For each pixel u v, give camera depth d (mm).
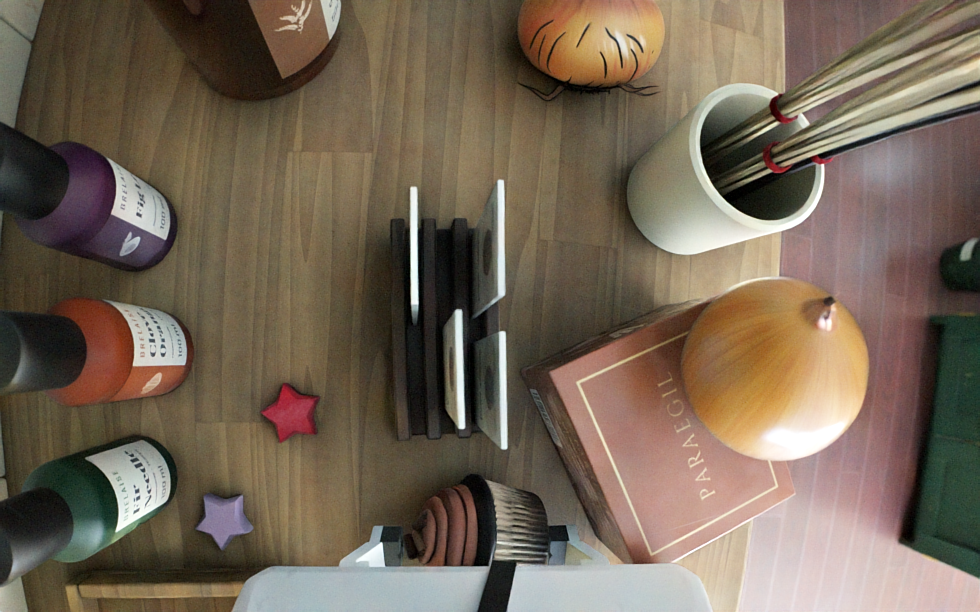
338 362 298
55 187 156
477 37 264
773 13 288
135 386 222
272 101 252
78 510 200
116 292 260
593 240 309
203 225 262
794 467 1358
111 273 256
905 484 1452
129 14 214
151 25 220
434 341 274
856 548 1466
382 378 305
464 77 270
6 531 155
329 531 320
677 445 270
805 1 1052
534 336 317
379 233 285
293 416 288
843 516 1428
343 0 242
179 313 271
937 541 1332
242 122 251
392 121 269
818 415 200
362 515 322
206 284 271
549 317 315
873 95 142
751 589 1420
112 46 218
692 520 282
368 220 281
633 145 298
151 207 223
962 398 1246
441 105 272
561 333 319
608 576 254
